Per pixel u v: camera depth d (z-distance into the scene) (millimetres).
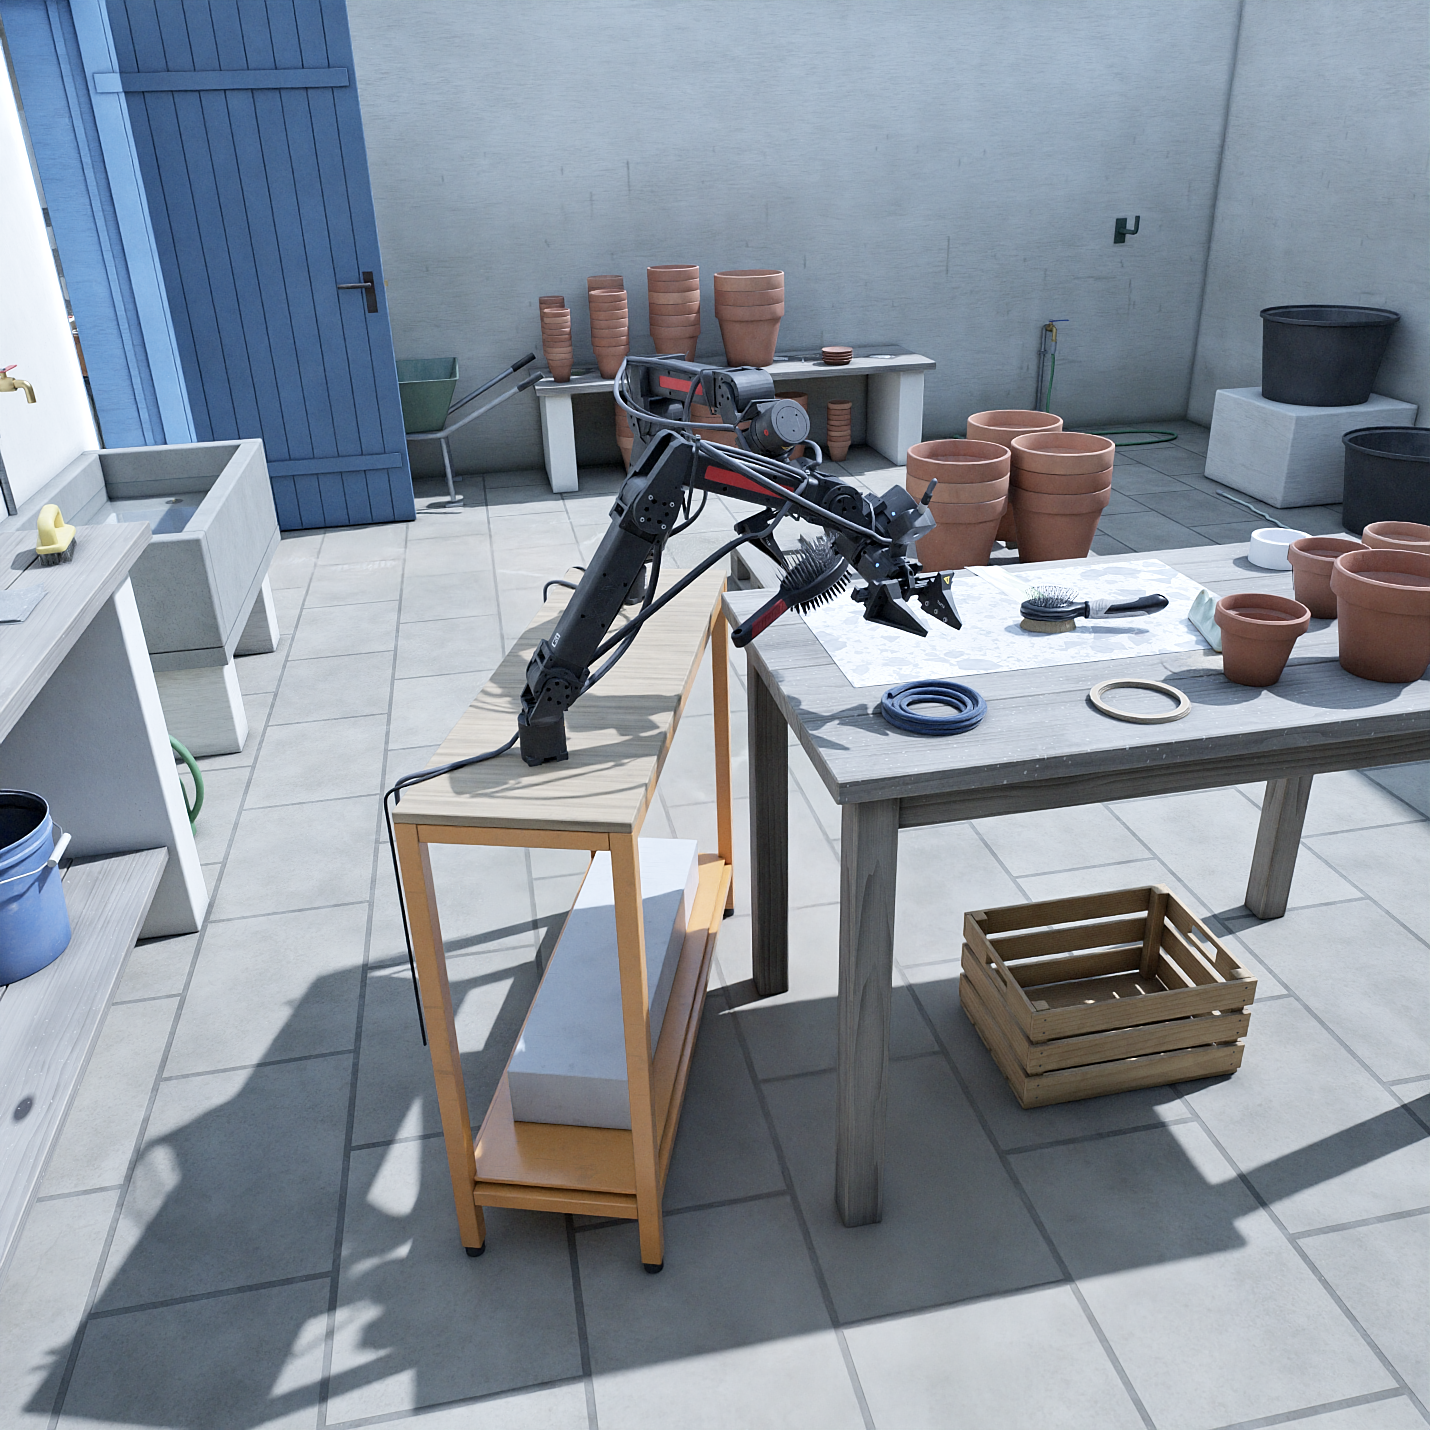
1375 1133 2002
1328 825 2872
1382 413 5087
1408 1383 1607
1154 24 5899
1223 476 5541
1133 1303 1728
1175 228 6336
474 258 5740
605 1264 1814
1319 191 5557
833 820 2960
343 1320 1741
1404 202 5068
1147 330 6538
